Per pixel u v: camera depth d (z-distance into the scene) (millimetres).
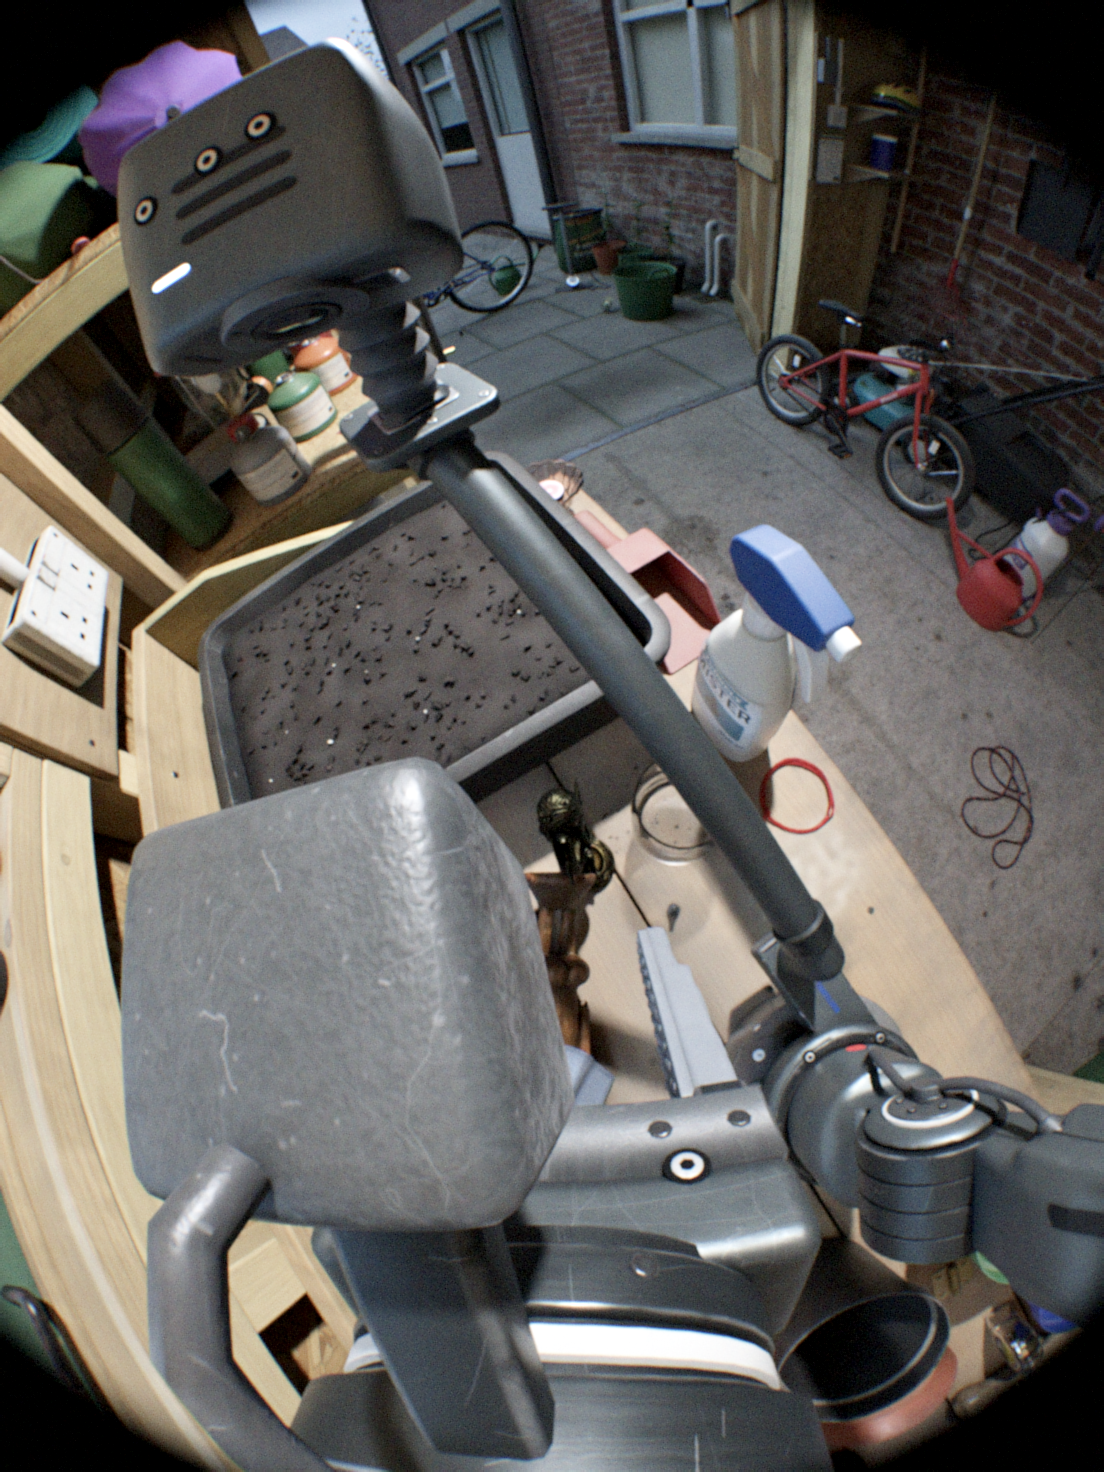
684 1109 78
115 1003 231
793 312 1514
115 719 359
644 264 2125
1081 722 1060
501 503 190
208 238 64
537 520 195
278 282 74
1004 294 969
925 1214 107
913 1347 135
